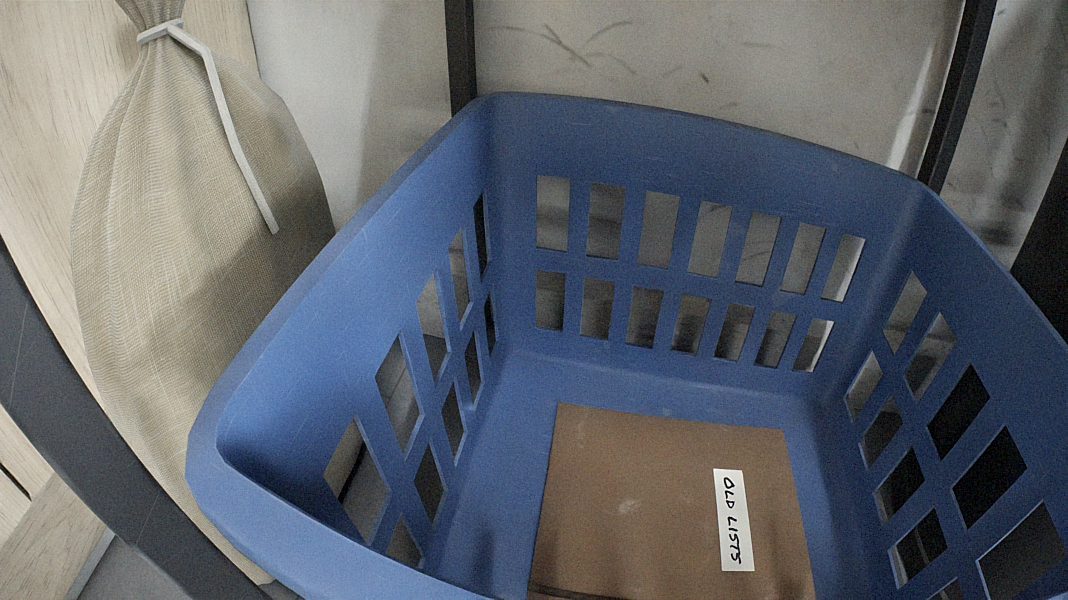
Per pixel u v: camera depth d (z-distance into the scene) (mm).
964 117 176
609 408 329
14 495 116
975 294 146
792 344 298
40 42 119
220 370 175
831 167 224
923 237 198
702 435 296
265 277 201
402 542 249
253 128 202
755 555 223
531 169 285
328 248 131
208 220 168
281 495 100
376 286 152
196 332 160
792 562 214
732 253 276
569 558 234
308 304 113
